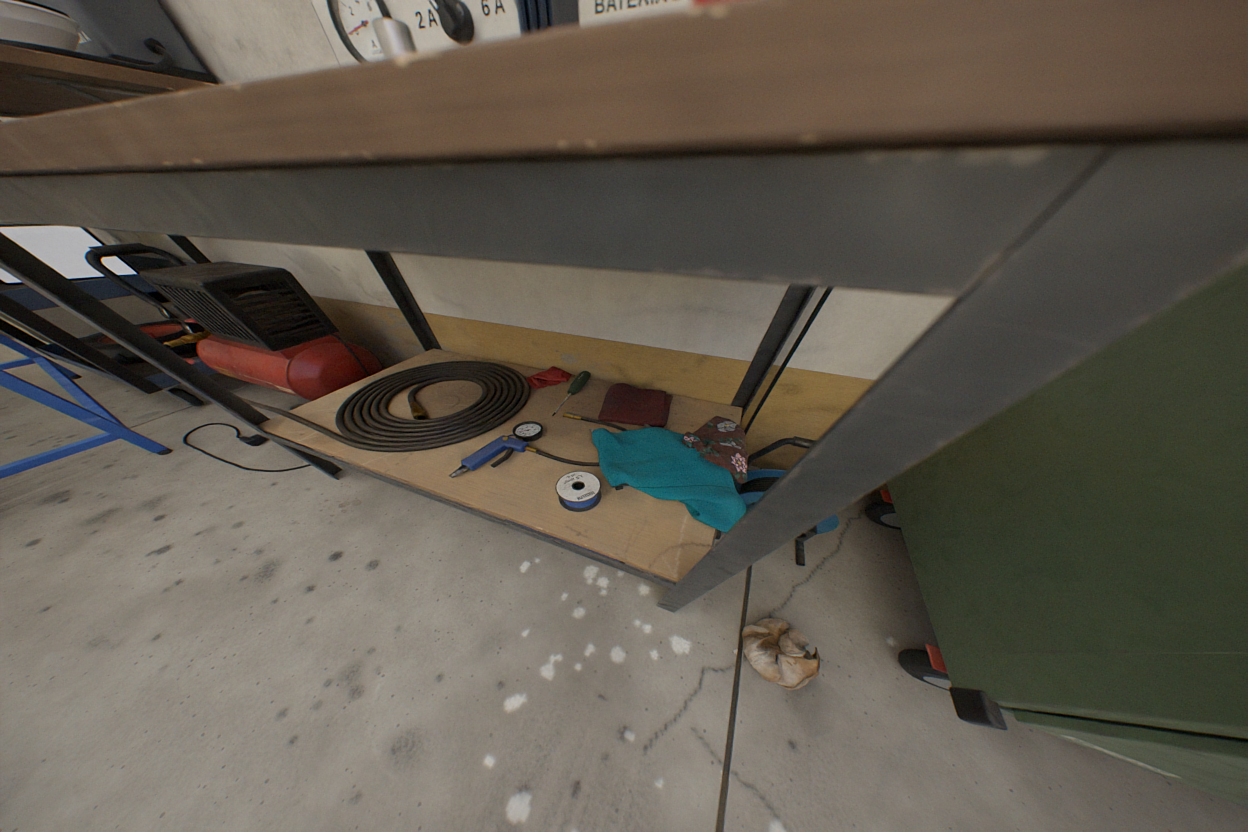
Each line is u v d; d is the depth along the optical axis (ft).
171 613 1.855
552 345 2.579
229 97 0.308
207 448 3.042
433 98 0.248
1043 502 1.187
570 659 1.678
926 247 0.239
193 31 1.694
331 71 0.259
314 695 1.555
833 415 2.129
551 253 0.353
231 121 0.328
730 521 1.550
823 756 1.391
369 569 2.074
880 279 0.264
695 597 1.370
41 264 1.320
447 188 0.337
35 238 2.981
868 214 0.236
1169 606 0.820
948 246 0.234
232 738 1.432
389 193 0.367
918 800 1.291
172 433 3.228
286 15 1.490
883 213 0.233
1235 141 0.165
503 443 1.903
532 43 0.204
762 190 0.247
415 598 1.927
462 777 1.339
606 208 0.297
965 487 1.530
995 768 1.364
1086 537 1.031
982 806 1.279
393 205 0.378
